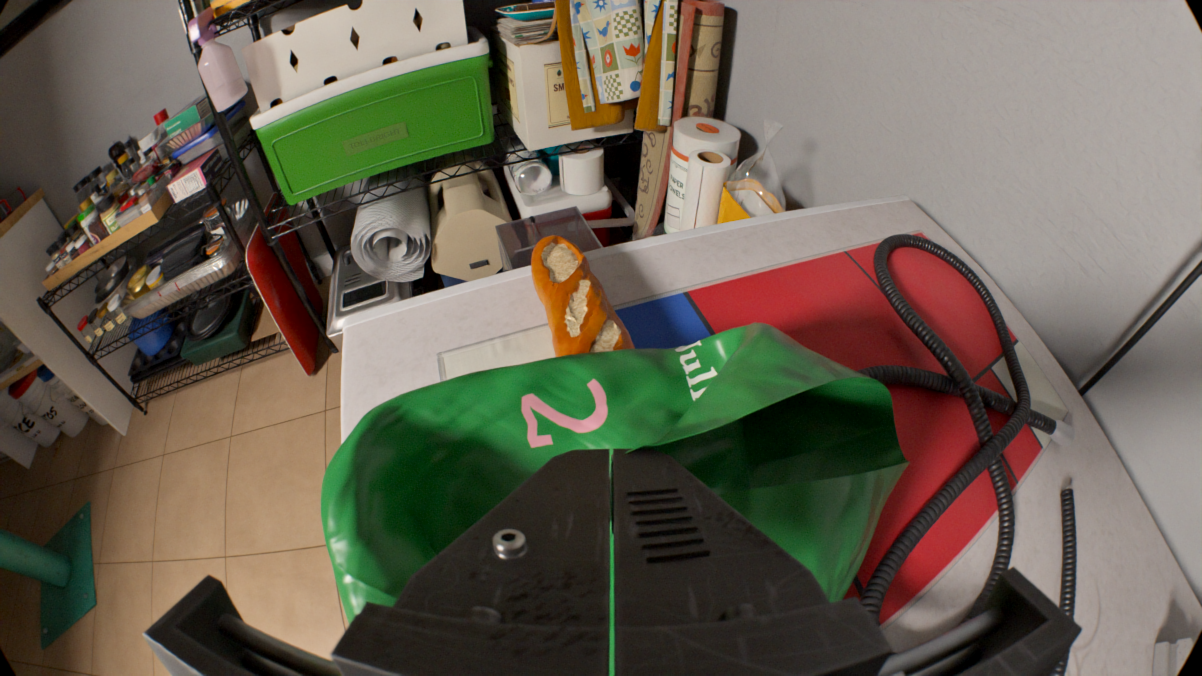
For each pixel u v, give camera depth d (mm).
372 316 279
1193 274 86
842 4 418
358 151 802
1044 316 291
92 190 530
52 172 478
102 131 545
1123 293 179
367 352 259
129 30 424
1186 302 109
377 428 157
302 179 785
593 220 1078
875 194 523
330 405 1004
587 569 67
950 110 342
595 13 671
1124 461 179
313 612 647
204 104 601
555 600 59
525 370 185
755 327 174
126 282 762
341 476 138
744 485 162
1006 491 161
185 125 578
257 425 947
